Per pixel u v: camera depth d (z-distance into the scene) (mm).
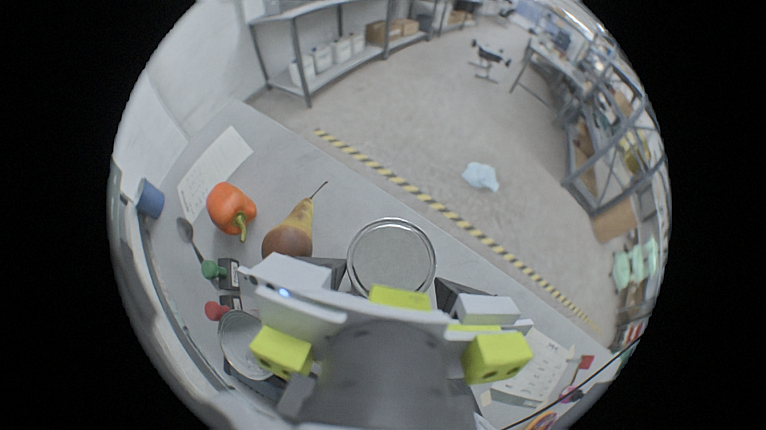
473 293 129
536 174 1475
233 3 513
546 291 1094
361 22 1918
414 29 2038
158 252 222
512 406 181
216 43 732
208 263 182
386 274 169
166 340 91
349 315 78
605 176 1727
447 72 1929
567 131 1656
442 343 80
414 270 171
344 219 297
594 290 1089
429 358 62
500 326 101
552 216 1332
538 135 1701
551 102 2139
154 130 593
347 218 298
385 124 1496
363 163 1345
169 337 103
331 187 314
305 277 105
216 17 500
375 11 1895
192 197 281
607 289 1086
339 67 1590
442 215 1251
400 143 1434
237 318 137
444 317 80
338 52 1484
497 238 1222
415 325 77
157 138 661
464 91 1799
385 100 1611
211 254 250
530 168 1491
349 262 169
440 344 77
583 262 1194
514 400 187
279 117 1477
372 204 309
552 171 1525
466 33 2838
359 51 1726
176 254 234
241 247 263
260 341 73
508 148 1543
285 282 94
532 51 1309
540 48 1275
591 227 1344
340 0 830
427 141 1464
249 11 706
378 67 1841
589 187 1317
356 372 51
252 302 235
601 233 1222
